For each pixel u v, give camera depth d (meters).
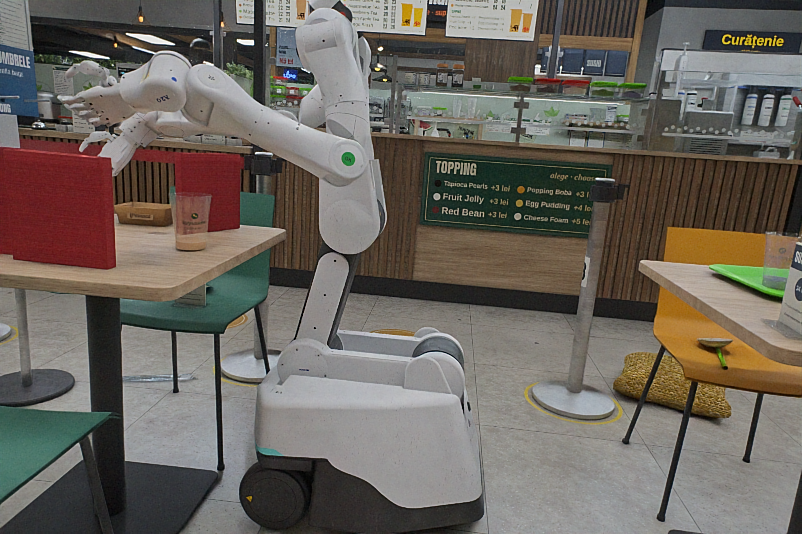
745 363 1.671
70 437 1.017
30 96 2.002
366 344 1.673
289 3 5.836
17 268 1.034
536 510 1.636
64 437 1.018
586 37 7.208
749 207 3.386
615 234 3.488
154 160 2.319
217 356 1.689
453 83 3.506
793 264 1.012
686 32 8.530
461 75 3.487
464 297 3.672
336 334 1.659
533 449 1.962
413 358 1.521
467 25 5.722
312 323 1.535
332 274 1.500
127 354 2.512
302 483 1.440
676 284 1.298
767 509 1.738
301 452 1.389
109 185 1.048
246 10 5.900
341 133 1.205
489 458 1.884
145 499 1.542
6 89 1.854
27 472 0.914
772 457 2.045
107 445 1.424
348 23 1.288
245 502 1.455
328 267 1.497
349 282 1.540
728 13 8.428
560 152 3.433
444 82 3.500
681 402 2.311
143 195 3.734
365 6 5.769
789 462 2.022
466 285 3.655
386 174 3.563
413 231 3.606
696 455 2.013
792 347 0.907
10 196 1.063
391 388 1.481
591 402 2.283
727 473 1.915
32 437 1.021
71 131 3.801
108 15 9.008
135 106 1.085
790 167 3.325
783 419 2.356
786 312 1.017
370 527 1.399
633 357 2.621
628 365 2.536
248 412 2.073
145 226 1.530
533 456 1.918
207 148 3.620
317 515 1.408
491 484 1.742
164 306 1.792
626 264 3.528
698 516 1.674
